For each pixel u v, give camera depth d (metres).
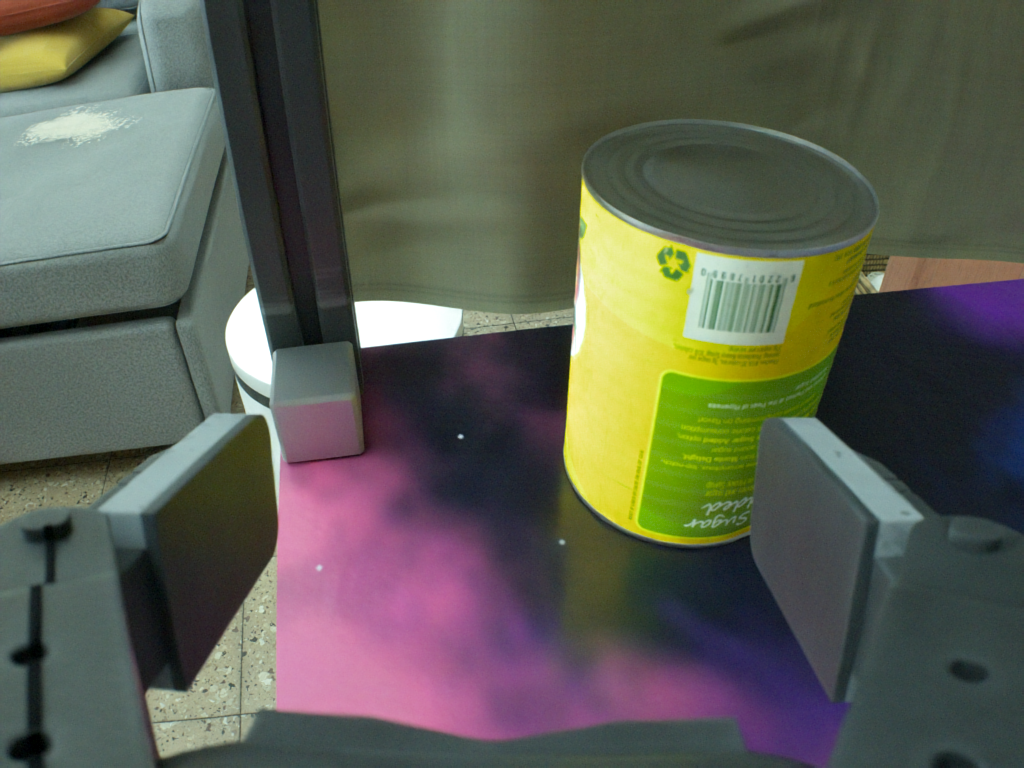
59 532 0.067
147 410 1.137
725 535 0.227
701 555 0.228
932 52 0.298
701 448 0.203
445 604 0.215
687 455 0.206
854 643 0.077
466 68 0.260
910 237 0.355
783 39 0.283
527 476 0.253
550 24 0.248
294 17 0.196
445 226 0.301
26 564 0.062
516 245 0.301
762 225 0.174
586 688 0.195
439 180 0.289
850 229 0.174
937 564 0.062
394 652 0.203
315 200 0.230
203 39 1.412
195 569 0.085
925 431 0.267
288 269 0.247
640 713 0.189
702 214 0.178
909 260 1.068
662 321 0.184
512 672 0.199
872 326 0.317
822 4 0.280
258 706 0.934
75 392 1.090
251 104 0.208
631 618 0.211
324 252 0.242
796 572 0.093
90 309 1.007
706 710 0.189
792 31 0.282
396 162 0.288
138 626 0.074
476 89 0.264
